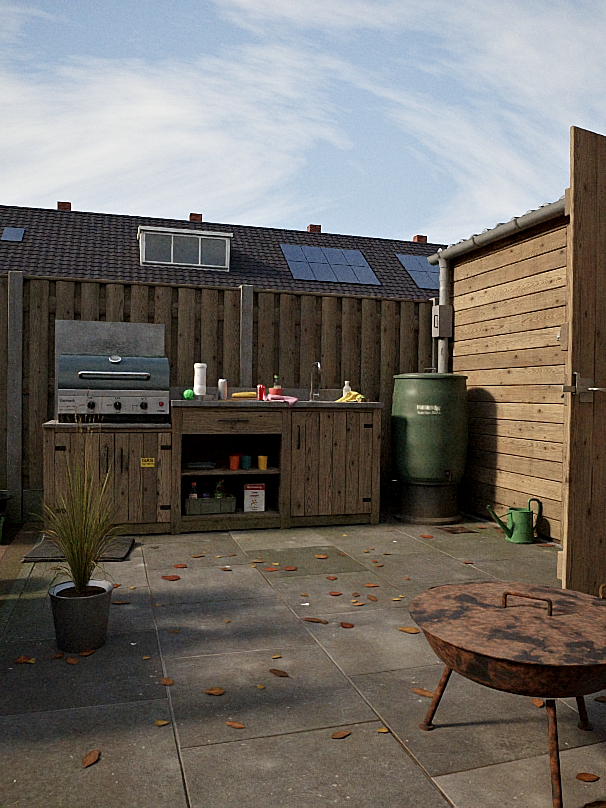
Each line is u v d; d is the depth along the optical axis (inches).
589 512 97.25
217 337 196.98
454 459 184.35
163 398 166.85
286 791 58.76
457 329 209.76
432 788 59.40
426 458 183.14
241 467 184.40
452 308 211.37
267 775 61.30
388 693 79.05
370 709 74.86
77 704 74.66
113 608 109.00
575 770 62.14
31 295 179.60
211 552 149.48
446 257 208.90
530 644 56.59
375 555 149.15
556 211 155.64
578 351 95.16
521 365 176.27
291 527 179.15
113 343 183.94
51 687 78.84
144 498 165.17
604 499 98.82
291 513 177.11
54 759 62.98
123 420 165.32
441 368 212.03
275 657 89.44
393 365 213.47
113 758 63.55
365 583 126.31
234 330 197.24
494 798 57.75
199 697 77.23
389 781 60.52
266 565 138.77
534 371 170.70
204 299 194.25
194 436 191.03
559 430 160.78
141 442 164.61
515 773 61.75
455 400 183.88
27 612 105.82
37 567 133.40
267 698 77.32
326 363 206.42
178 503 167.87
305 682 81.90
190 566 136.93
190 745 66.34
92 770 61.32
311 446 178.39
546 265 165.91
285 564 139.82
